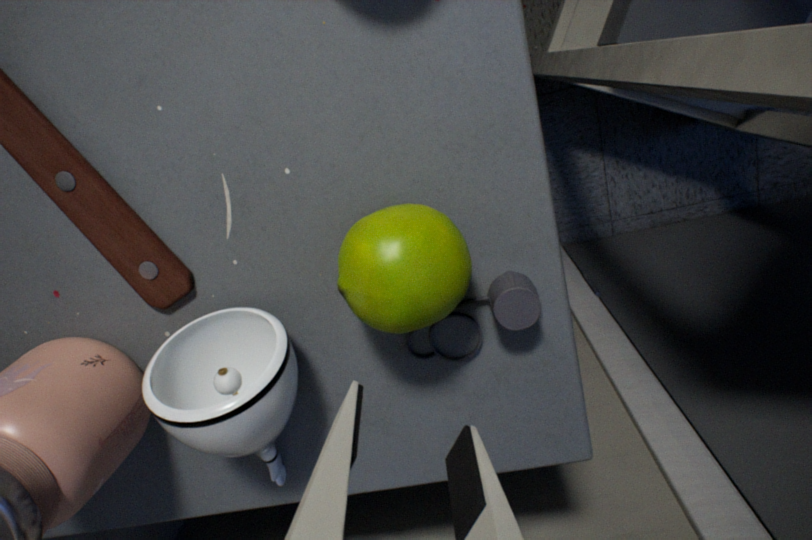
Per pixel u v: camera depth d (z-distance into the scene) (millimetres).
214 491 396
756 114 888
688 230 1140
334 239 325
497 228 315
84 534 521
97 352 342
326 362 353
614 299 940
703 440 597
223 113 306
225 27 291
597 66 617
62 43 300
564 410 351
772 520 488
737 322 786
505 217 313
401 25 284
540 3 1082
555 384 345
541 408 352
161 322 353
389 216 271
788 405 612
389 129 301
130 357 364
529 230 314
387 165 308
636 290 951
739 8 777
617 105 1133
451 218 315
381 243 261
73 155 309
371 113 299
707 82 366
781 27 304
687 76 397
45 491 277
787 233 1013
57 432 289
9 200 333
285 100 301
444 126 299
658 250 1084
